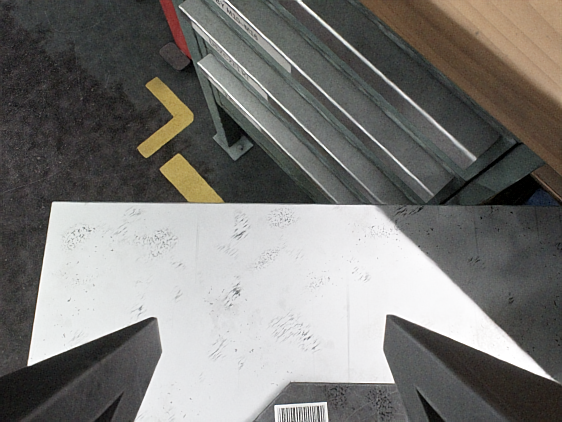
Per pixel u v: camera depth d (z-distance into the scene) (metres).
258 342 0.314
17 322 1.055
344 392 0.297
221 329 0.317
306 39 0.438
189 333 0.316
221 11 0.556
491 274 0.325
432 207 0.339
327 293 0.323
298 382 0.305
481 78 0.227
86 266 0.329
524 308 0.319
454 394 0.063
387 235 0.334
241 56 0.561
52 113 1.197
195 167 1.154
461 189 0.412
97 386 0.069
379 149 0.414
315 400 0.296
